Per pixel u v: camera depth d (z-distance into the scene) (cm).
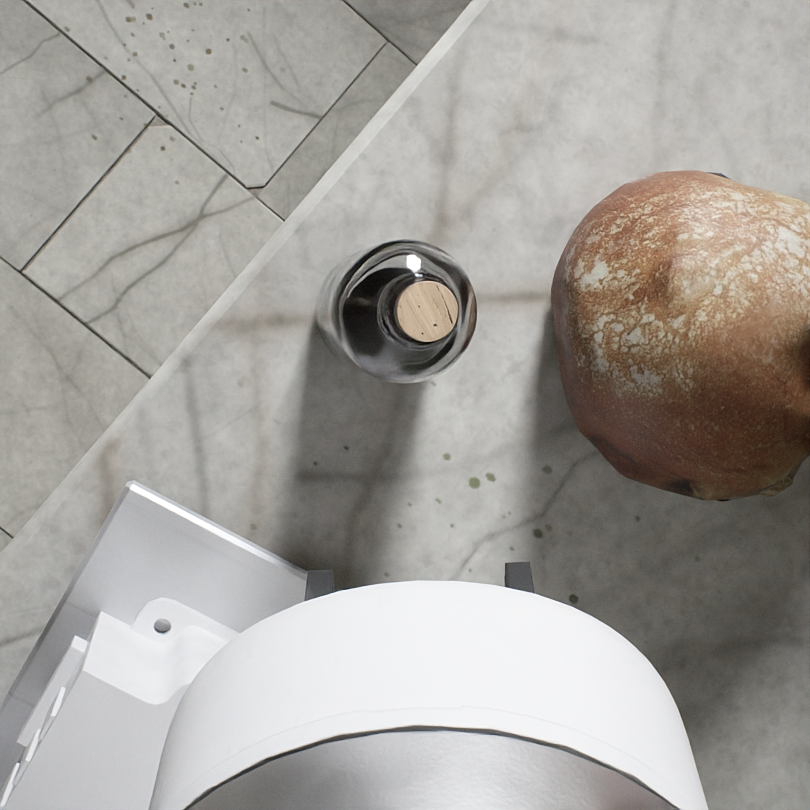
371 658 19.3
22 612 45.5
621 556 48.1
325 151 127.9
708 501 48.4
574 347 44.1
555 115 47.1
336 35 127.5
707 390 42.1
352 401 46.6
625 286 42.9
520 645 19.6
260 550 45.3
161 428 45.9
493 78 46.8
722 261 42.0
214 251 127.0
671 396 42.5
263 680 19.6
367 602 20.6
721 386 42.0
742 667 48.8
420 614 20.1
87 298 125.7
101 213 125.5
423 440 47.0
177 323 126.8
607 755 16.2
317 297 46.3
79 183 125.2
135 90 125.5
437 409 47.0
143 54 125.4
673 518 48.3
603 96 47.3
